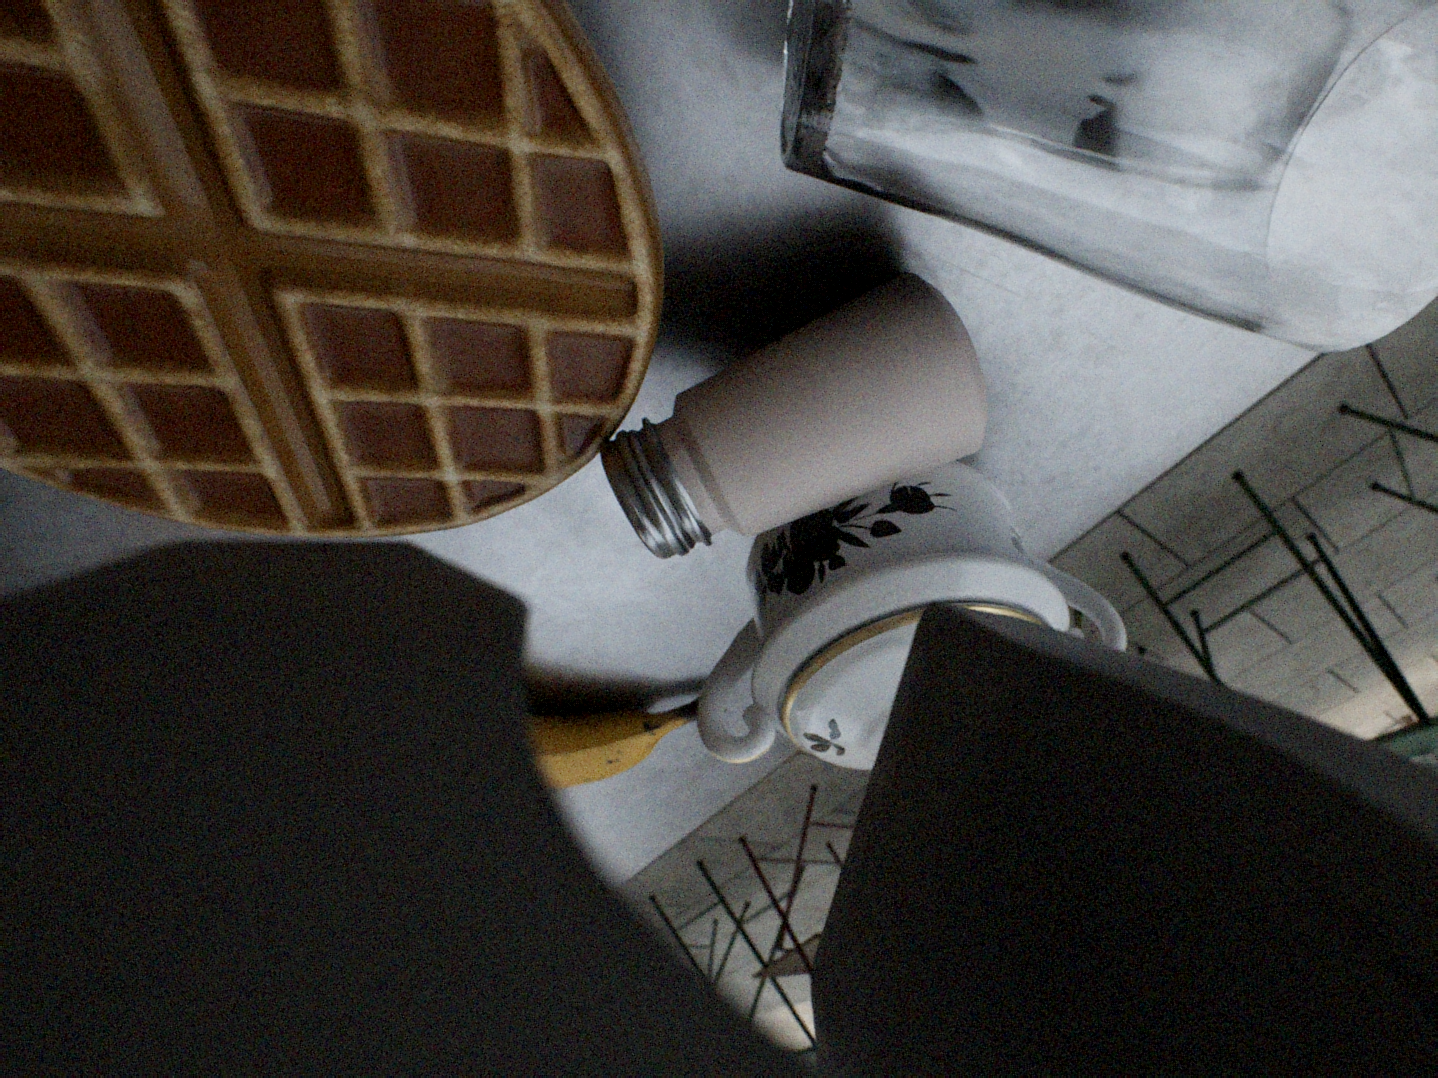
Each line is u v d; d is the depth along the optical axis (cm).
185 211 15.8
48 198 14.8
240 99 14.4
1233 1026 5.4
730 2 18.1
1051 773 6.8
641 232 18.0
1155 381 31.1
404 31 14.3
